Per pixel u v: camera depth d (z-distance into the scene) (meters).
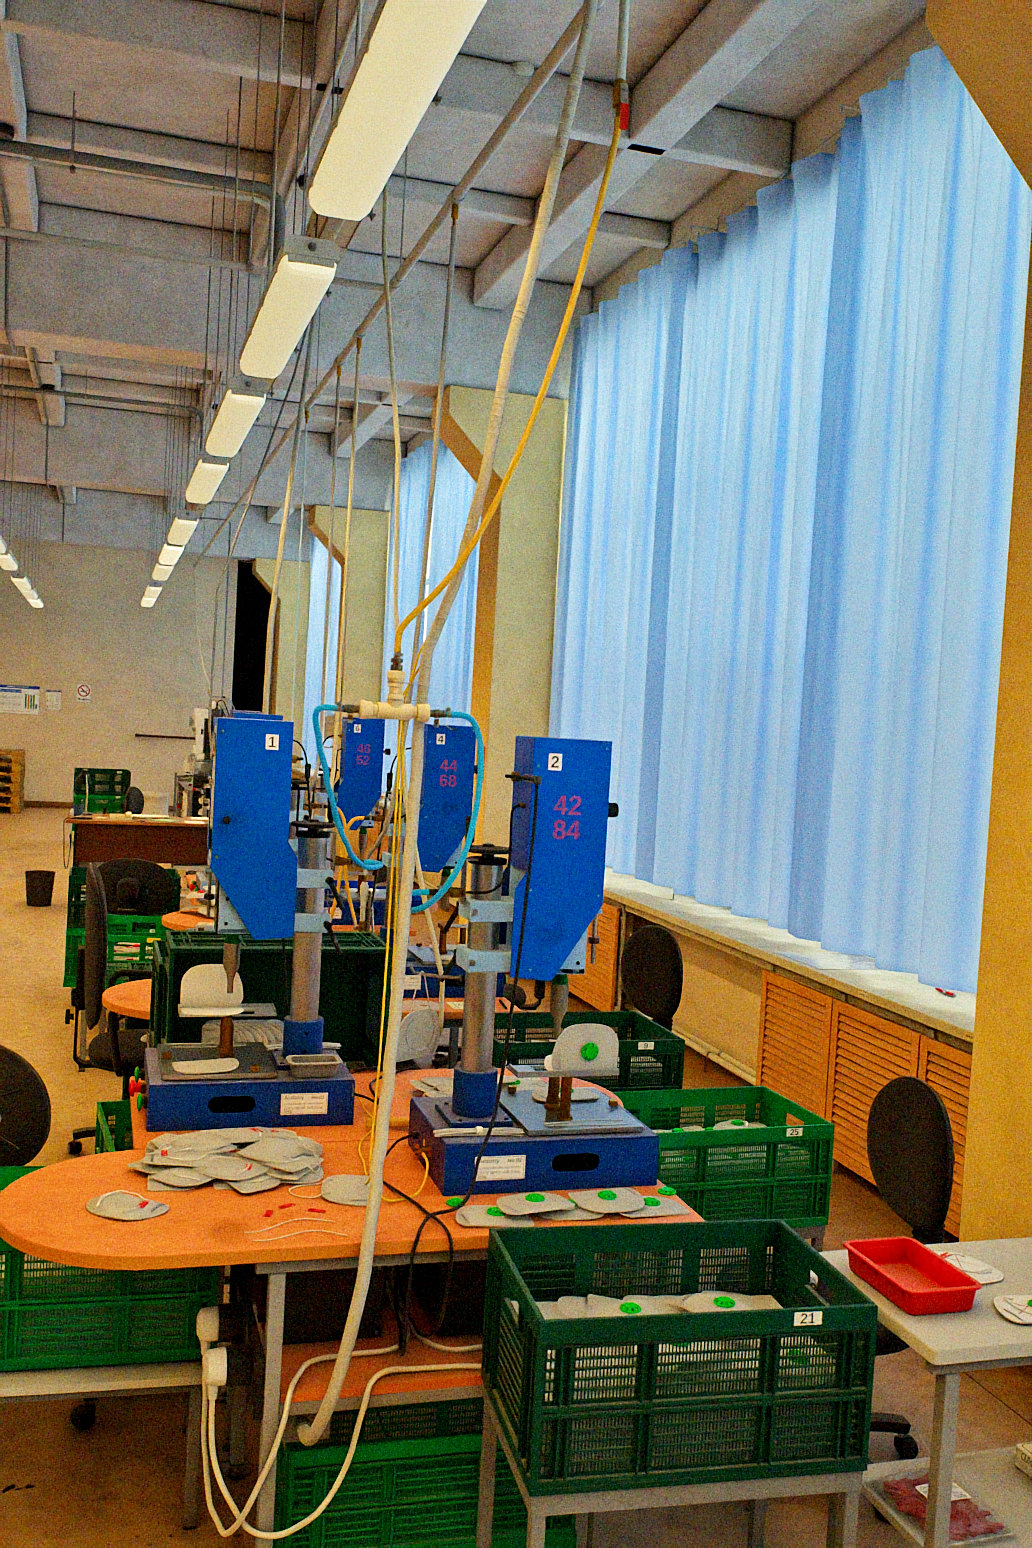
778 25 5.278
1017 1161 3.835
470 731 4.844
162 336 8.558
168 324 8.564
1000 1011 3.934
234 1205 2.688
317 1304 2.761
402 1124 3.228
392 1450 2.662
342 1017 4.005
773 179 6.832
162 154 7.218
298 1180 2.831
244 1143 3.028
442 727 4.813
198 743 14.664
